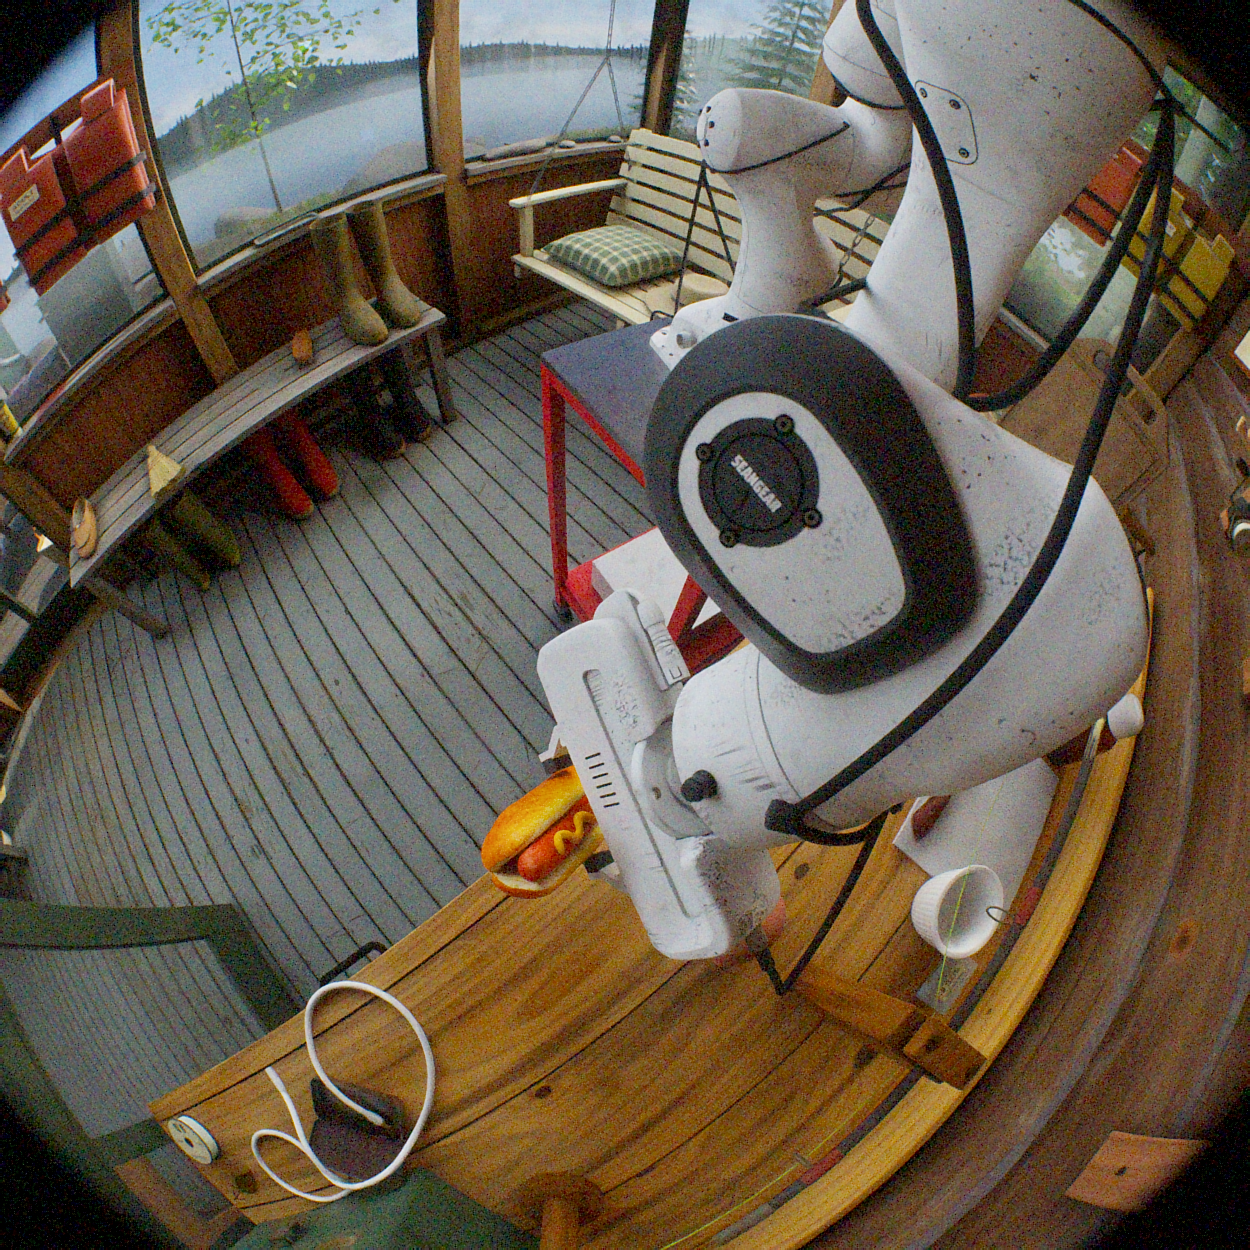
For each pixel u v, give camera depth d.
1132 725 0.325
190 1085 0.190
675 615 0.664
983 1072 0.229
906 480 0.099
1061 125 0.053
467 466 1.560
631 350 0.620
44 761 0.878
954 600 0.103
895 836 0.405
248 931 0.866
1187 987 0.105
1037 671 0.098
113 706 1.048
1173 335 0.632
